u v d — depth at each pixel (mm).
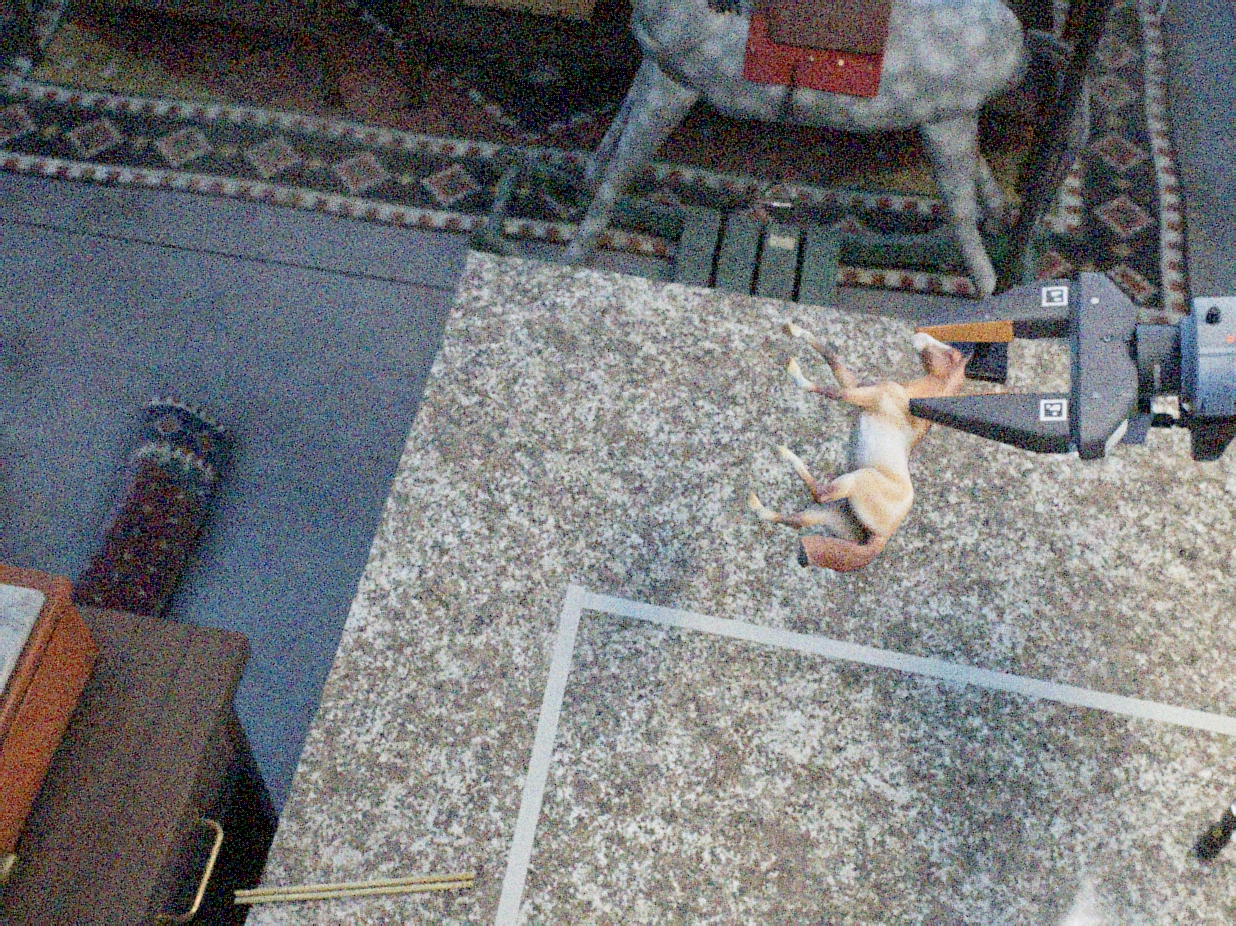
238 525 2428
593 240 2508
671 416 1502
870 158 2987
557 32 2894
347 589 2360
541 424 1492
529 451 1471
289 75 3097
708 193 2915
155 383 2602
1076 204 2921
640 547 1406
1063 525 1433
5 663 1132
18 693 1136
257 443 2529
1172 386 1047
